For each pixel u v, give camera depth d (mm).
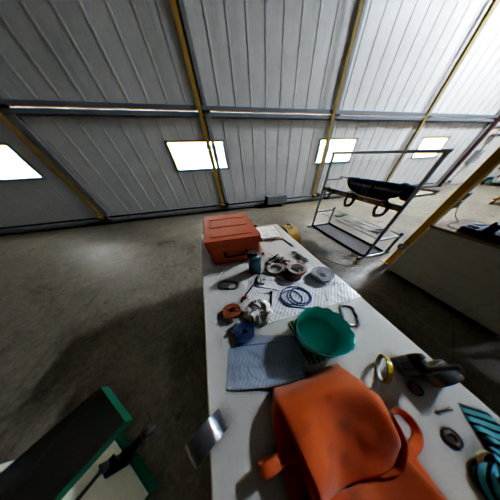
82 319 1524
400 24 2683
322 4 2310
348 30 2571
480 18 2907
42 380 1111
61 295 1803
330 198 5133
